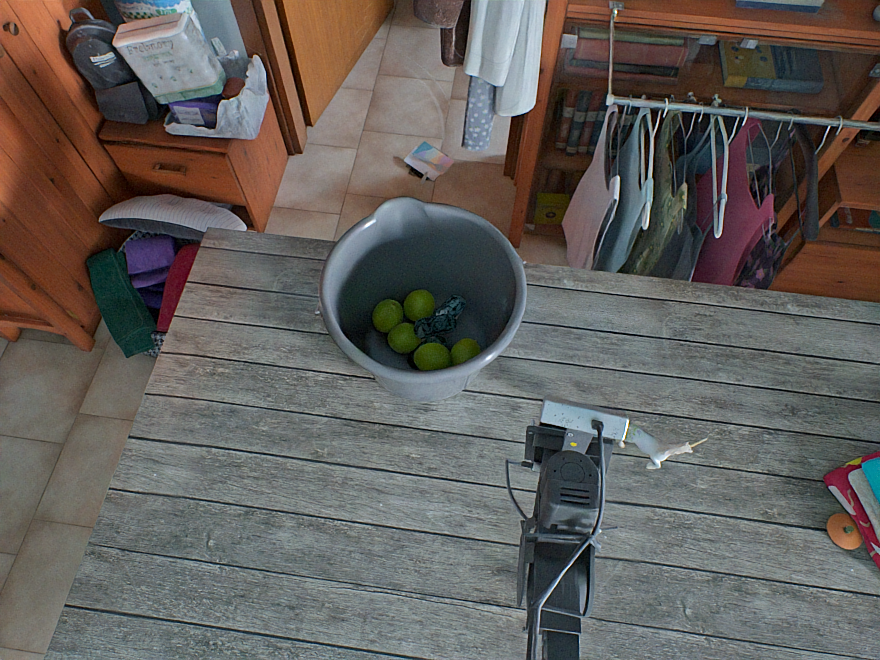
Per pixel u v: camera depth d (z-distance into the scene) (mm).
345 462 1123
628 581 1032
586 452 727
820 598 1021
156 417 1161
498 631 997
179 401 1176
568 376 1201
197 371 1204
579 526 645
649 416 1164
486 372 1205
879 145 1746
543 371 1206
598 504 623
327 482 1106
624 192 1499
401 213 1105
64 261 1812
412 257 1178
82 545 1749
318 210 2293
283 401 1176
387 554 1051
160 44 1600
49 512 1790
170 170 1943
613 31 1369
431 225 1116
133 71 1747
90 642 988
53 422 1915
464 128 1431
